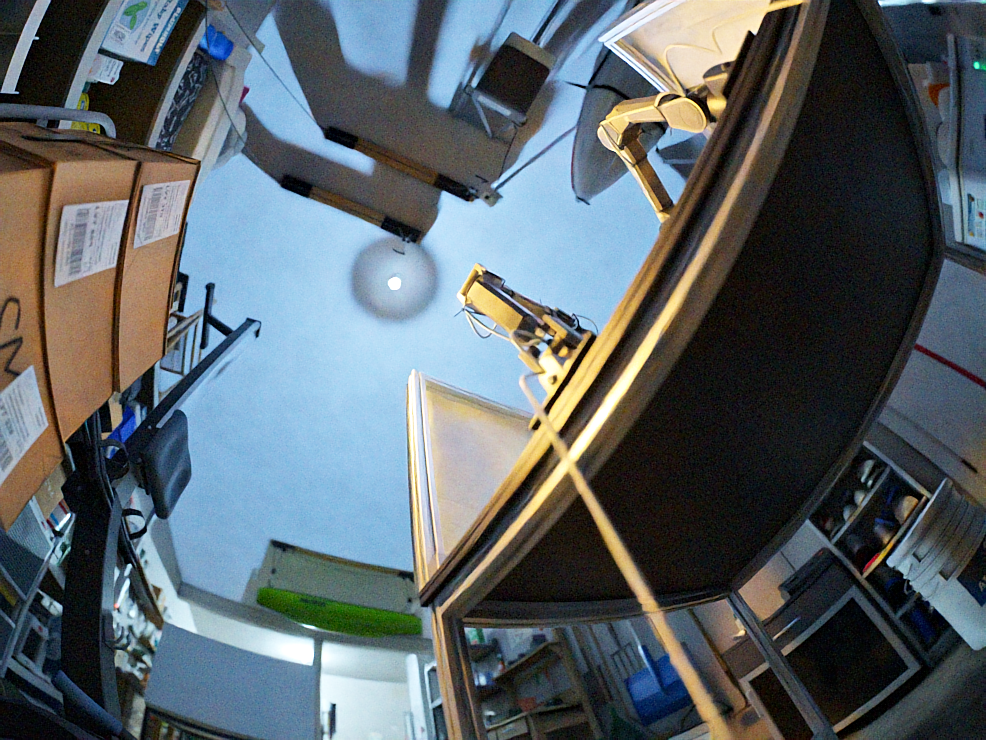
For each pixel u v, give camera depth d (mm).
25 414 169
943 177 579
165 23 449
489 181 2330
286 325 2421
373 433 2950
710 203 294
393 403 2873
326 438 2876
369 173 2138
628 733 1142
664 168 2516
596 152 2066
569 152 2342
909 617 424
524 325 579
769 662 558
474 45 1893
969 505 308
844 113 282
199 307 2186
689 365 381
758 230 328
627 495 455
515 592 509
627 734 1142
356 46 1736
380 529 3456
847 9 202
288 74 1705
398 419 2944
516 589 505
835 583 701
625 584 594
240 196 1970
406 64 1870
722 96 302
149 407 1371
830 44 233
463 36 1850
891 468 742
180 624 3174
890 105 285
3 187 84
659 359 327
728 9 469
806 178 313
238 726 937
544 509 369
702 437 444
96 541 405
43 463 202
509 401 3099
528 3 1796
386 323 2592
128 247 335
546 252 2626
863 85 264
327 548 3451
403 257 2425
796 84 228
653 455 431
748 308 369
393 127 2043
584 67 2077
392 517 3410
